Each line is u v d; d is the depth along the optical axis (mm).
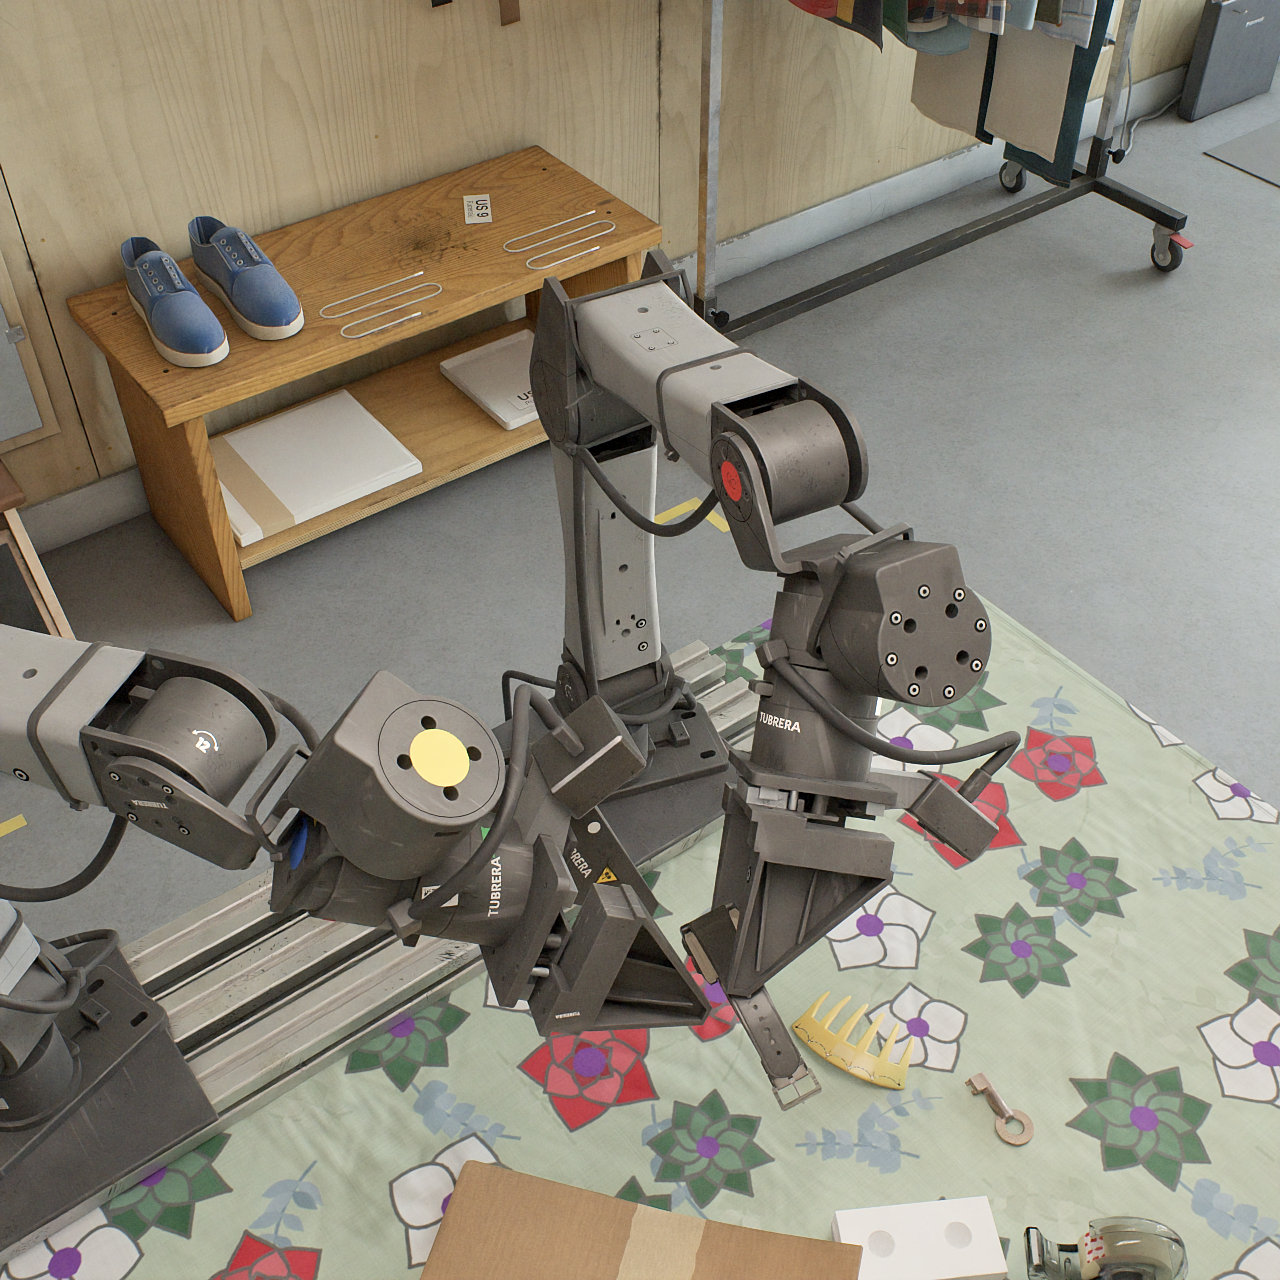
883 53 3185
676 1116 1066
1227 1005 1127
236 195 2480
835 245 3383
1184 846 1236
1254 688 2363
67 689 669
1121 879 1212
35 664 685
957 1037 1109
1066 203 3514
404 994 1103
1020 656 1400
